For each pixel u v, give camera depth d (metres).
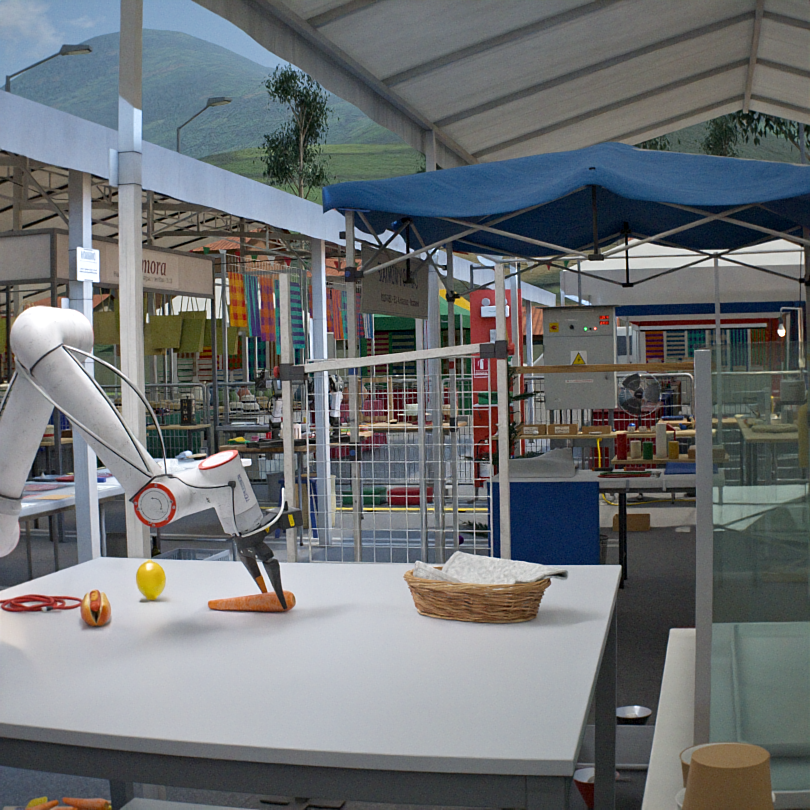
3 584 7.504
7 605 2.412
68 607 2.377
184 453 7.826
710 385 1.146
